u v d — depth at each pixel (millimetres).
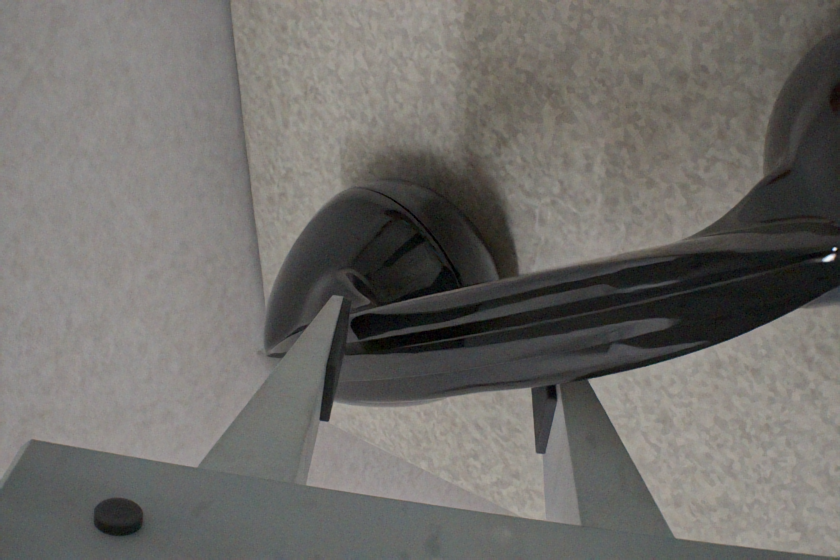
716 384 315
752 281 200
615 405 342
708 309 206
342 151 377
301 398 222
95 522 147
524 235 340
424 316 254
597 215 320
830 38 223
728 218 222
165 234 398
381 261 318
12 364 366
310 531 154
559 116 316
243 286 431
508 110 326
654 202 306
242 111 403
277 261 421
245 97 399
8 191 348
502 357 238
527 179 331
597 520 197
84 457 161
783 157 219
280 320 322
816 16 257
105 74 363
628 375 334
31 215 357
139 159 382
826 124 208
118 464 161
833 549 308
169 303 408
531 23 310
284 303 323
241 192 418
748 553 163
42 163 355
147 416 414
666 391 327
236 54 394
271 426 210
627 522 197
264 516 155
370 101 360
